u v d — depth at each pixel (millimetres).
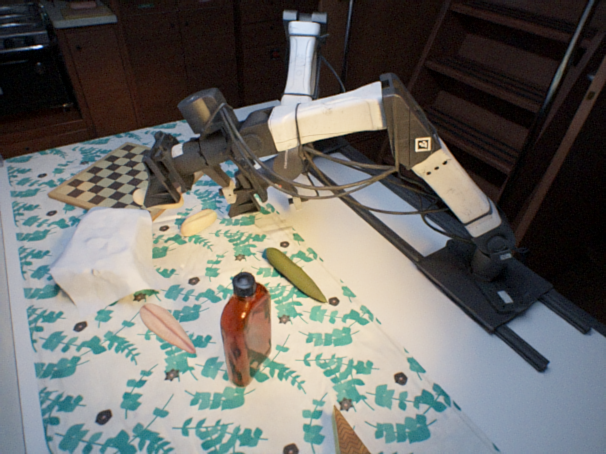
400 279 831
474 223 703
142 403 612
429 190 737
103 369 653
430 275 808
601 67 940
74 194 992
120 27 1953
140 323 724
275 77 2782
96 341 692
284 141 641
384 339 716
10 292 768
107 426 584
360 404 623
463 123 1947
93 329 710
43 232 900
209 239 902
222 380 646
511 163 1668
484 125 1928
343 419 563
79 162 1129
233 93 2767
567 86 1441
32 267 818
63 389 624
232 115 671
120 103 2143
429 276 835
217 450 565
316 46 860
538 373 675
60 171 1091
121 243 780
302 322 738
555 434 598
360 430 593
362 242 914
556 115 1492
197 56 2489
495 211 703
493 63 1874
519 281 802
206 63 2545
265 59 2664
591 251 1945
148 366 660
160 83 2461
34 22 1808
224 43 2534
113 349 681
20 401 609
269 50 2642
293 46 822
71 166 1112
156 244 884
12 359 647
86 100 2044
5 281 776
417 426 600
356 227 954
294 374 658
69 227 916
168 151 683
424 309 772
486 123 1920
